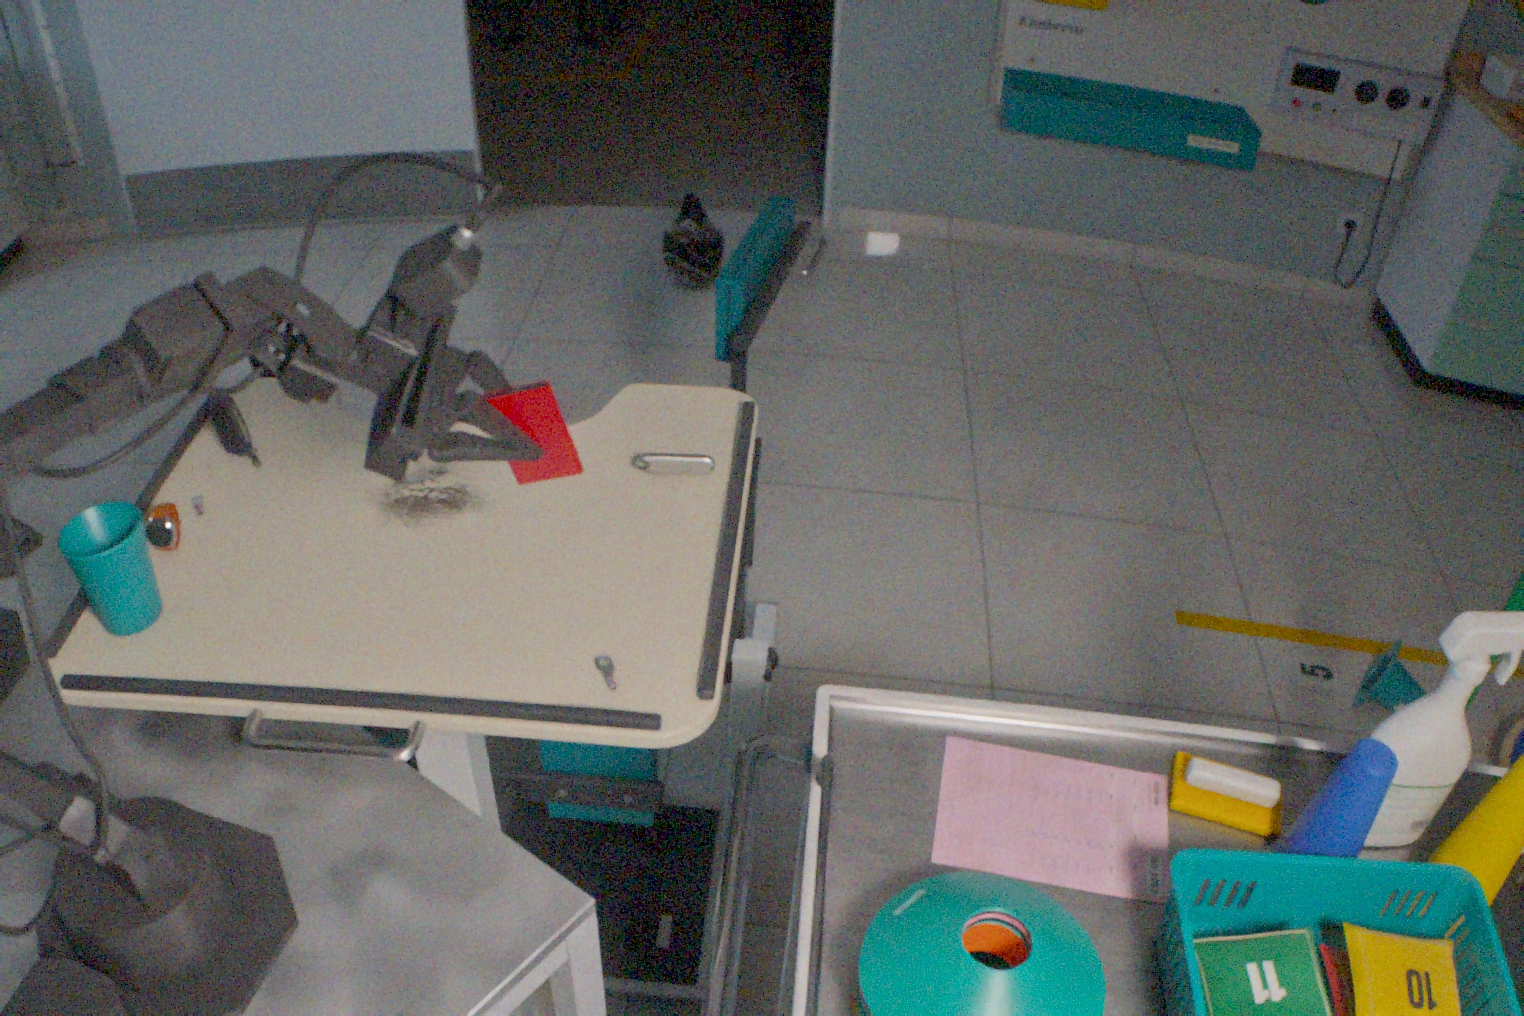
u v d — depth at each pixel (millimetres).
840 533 2645
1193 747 1122
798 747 1153
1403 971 889
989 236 3530
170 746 1024
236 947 890
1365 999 888
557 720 952
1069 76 3016
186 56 3218
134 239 3786
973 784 1096
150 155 3512
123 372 624
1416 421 3030
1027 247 3536
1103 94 3032
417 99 3328
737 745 1739
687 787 2219
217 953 883
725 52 4808
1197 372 3111
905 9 2979
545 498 1129
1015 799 1085
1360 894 950
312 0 3064
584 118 4260
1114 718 1128
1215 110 2991
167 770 1007
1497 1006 860
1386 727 965
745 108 4314
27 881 940
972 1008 862
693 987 1857
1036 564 2585
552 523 1106
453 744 1281
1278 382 3106
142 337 616
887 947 915
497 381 775
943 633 2453
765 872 2105
